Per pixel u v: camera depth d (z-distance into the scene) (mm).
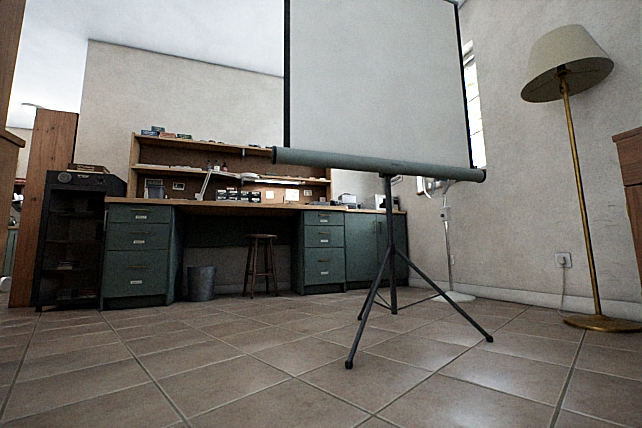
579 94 1612
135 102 2841
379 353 1024
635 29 1382
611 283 1451
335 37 1265
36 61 3058
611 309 1438
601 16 1517
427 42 1468
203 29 2702
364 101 1271
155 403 706
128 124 2791
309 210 2697
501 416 609
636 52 1378
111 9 2454
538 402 663
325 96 1202
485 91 2241
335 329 1383
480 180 1441
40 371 931
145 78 2906
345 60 1266
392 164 1235
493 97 2168
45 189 2161
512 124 2010
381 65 1336
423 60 1439
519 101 1963
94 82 2738
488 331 1264
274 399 712
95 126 2689
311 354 1034
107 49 2819
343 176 3563
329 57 1238
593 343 1058
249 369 909
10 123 4392
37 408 693
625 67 1417
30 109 3882
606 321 1259
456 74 1511
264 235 2574
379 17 1375
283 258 3147
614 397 669
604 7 1505
